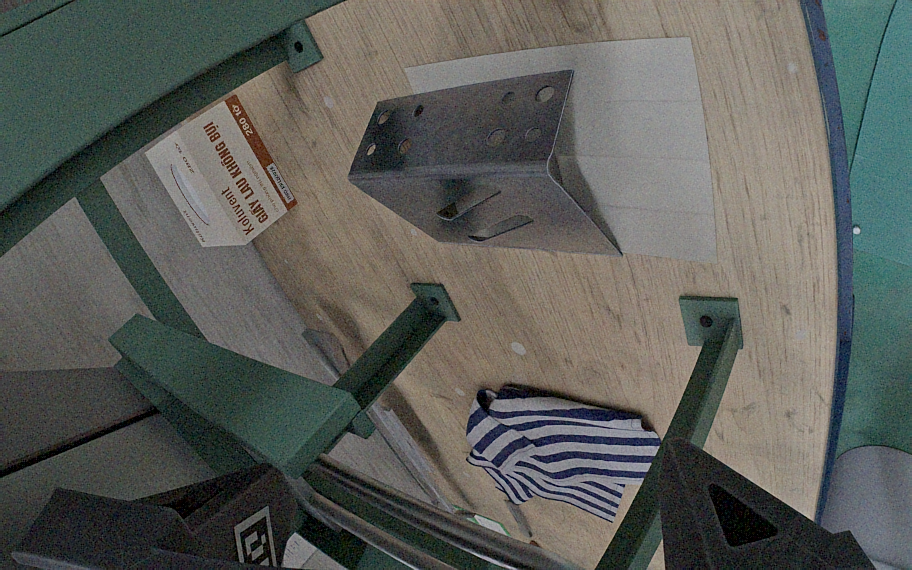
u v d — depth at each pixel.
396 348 0.457
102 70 0.065
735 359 0.303
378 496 0.110
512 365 0.461
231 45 0.080
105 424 0.141
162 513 0.077
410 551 0.144
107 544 0.070
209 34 0.077
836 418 0.756
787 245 0.237
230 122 0.460
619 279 0.327
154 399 0.165
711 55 0.208
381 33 0.319
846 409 1.119
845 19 0.670
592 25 0.237
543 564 0.080
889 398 1.007
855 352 1.020
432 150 0.300
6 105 0.055
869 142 0.751
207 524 0.087
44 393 0.167
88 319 0.512
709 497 0.094
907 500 0.955
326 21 0.340
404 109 0.333
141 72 0.069
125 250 0.305
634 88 0.244
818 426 0.283
